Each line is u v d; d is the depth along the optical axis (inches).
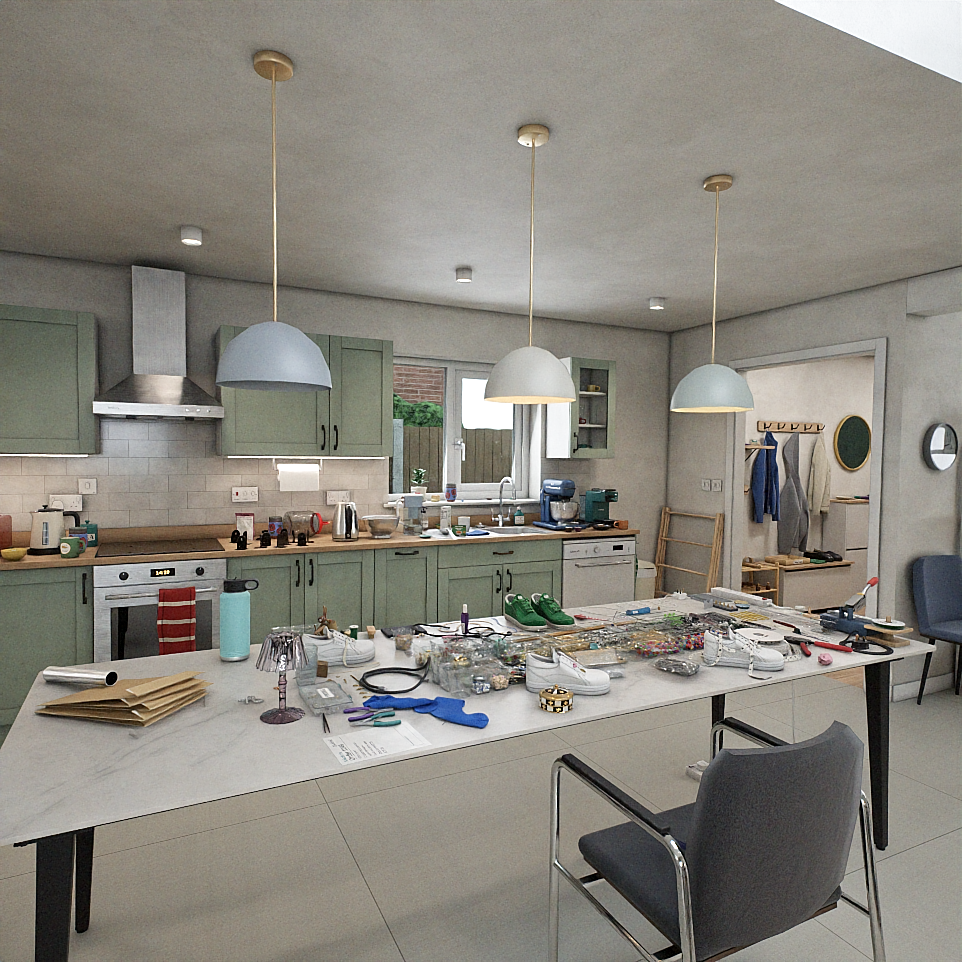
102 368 144.50
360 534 165.30
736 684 75.76
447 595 158.33
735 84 71.95
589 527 187.09
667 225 115.67
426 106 76.98
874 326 155.29
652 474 214.69
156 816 101.39
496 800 106.74
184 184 100.51
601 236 121.75
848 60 67.63
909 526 152.85
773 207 107.05
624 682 75.88
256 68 68.30
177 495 151.89
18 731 61.38
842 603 239.13
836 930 78.94
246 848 93.40
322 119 80.30
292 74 69.33
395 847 93.86
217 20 62.36
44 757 56.26
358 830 97.96
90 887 77.16
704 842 50.39
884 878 88.77
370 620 149.99
